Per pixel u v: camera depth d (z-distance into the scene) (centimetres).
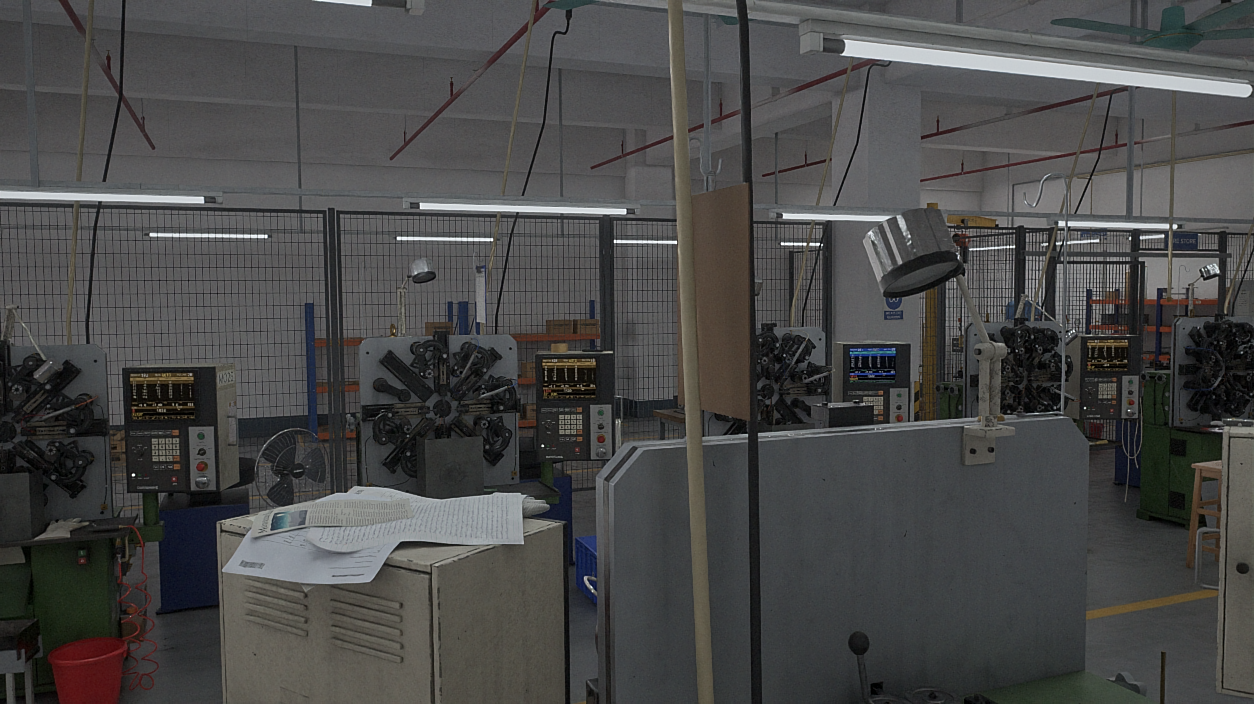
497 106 1087.9
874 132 892.5
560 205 492.0
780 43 865.3
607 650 132.3
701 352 139.0
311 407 1222.2
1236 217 1282.8
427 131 1337.0
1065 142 1414.1
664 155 1363.8
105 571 447.9
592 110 1131.4
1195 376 748.8
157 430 457.9
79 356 456.6
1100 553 674.2
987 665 154.7
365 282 1322.5
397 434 504.6
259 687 133.4
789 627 139.9
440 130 1343.8
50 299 1180.2
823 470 140.7
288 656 129.5
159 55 955.2
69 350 454.9
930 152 1667.8
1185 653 486.7
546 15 781.2
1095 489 893.0
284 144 1266.9
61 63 923.6
